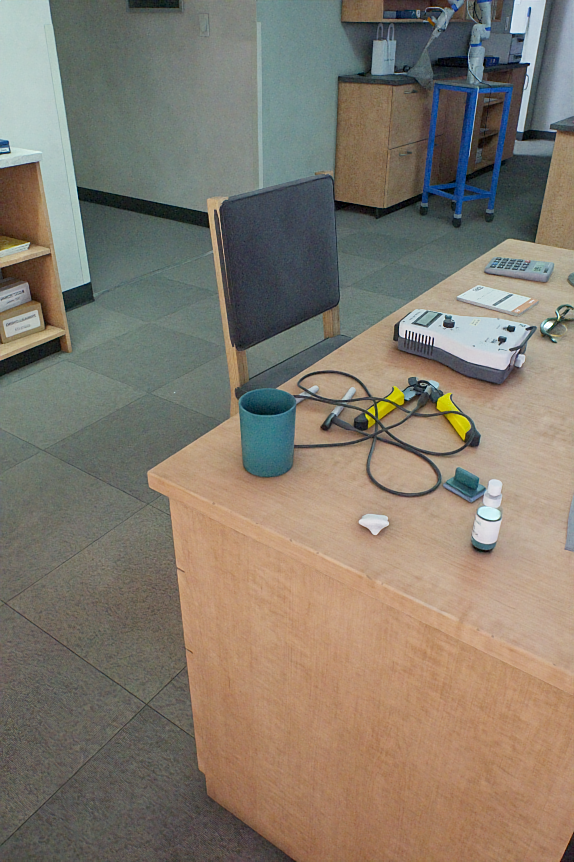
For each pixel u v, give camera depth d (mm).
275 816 1157
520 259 1623
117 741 1381
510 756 747
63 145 3035
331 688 892
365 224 4743
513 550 772
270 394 897
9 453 2271
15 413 2495
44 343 2872
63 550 1868
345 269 3913
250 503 841
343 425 979
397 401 1039
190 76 4196
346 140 4746
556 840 763
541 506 841
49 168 3017
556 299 1449
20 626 1636
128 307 3388
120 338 3069
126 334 3107
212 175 4431
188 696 1474
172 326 3190
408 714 820
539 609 695
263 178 4269
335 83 4574
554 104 7799
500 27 6467
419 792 878
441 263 4024
